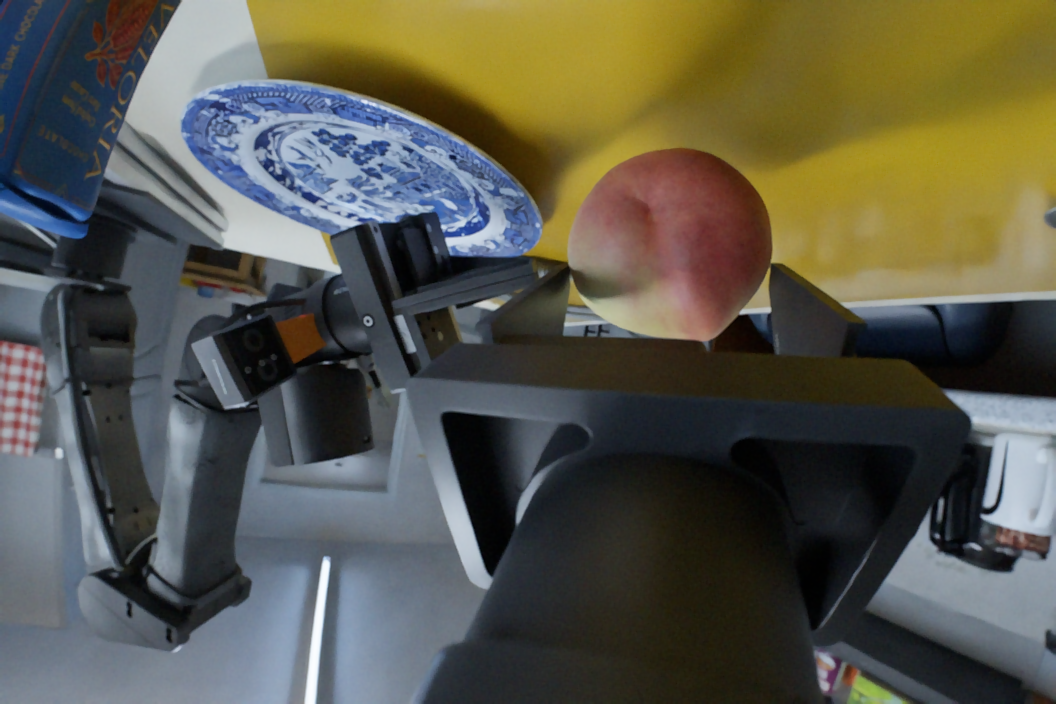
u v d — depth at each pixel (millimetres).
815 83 112
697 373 62
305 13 113
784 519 59
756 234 114
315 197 286
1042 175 105
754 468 60
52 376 222
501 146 200
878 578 59
